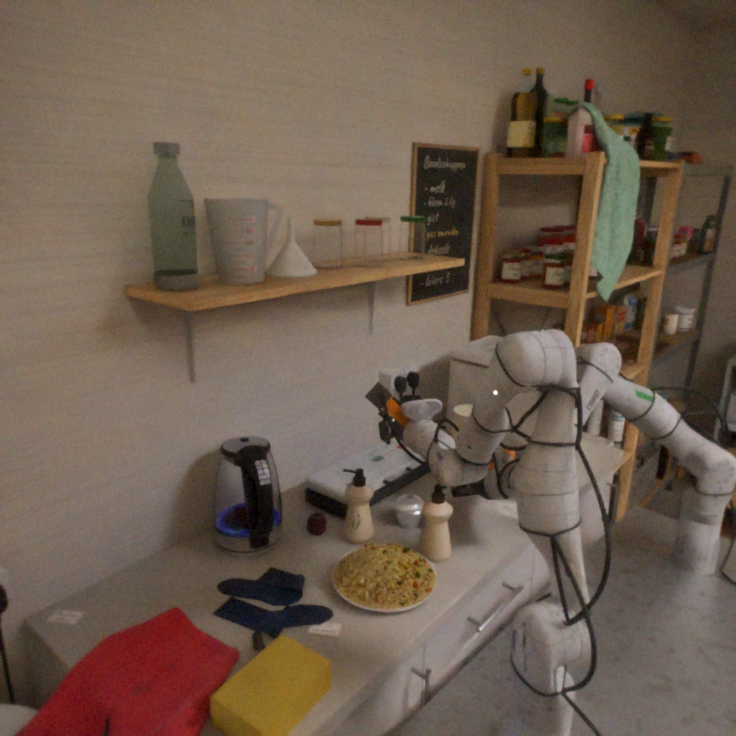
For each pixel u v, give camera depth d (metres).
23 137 1.038
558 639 0.919
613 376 1.413
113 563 1.336
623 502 2.941
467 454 1.091
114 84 1.132
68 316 1.153
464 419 1.819
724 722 1.172
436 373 2.178
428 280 2.000
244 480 1.347
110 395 1.248
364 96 1.623
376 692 1.144
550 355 0.902
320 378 1.717
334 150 1.580
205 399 1.430
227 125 1.327
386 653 1.130
